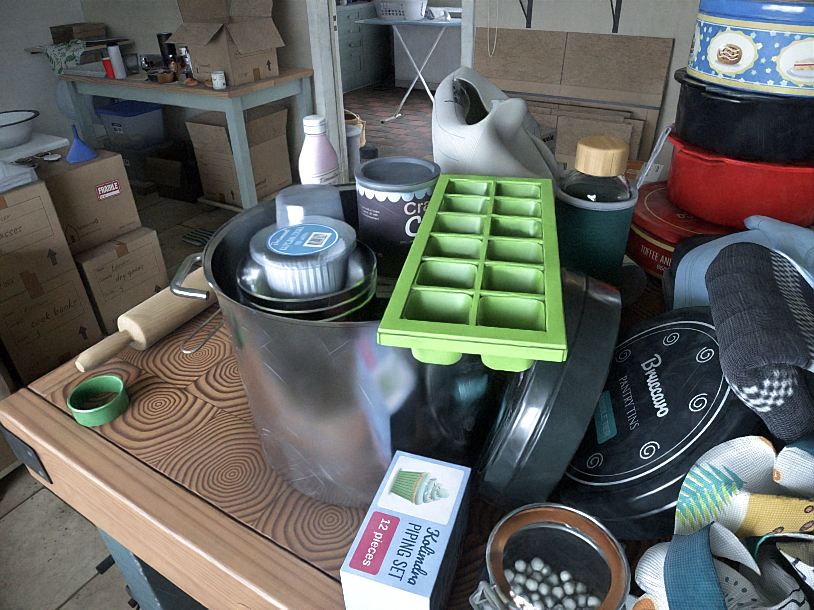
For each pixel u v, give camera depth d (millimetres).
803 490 351
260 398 491
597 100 2500
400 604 363
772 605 315
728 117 744
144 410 656
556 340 308
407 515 402
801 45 656
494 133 623
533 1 2507
